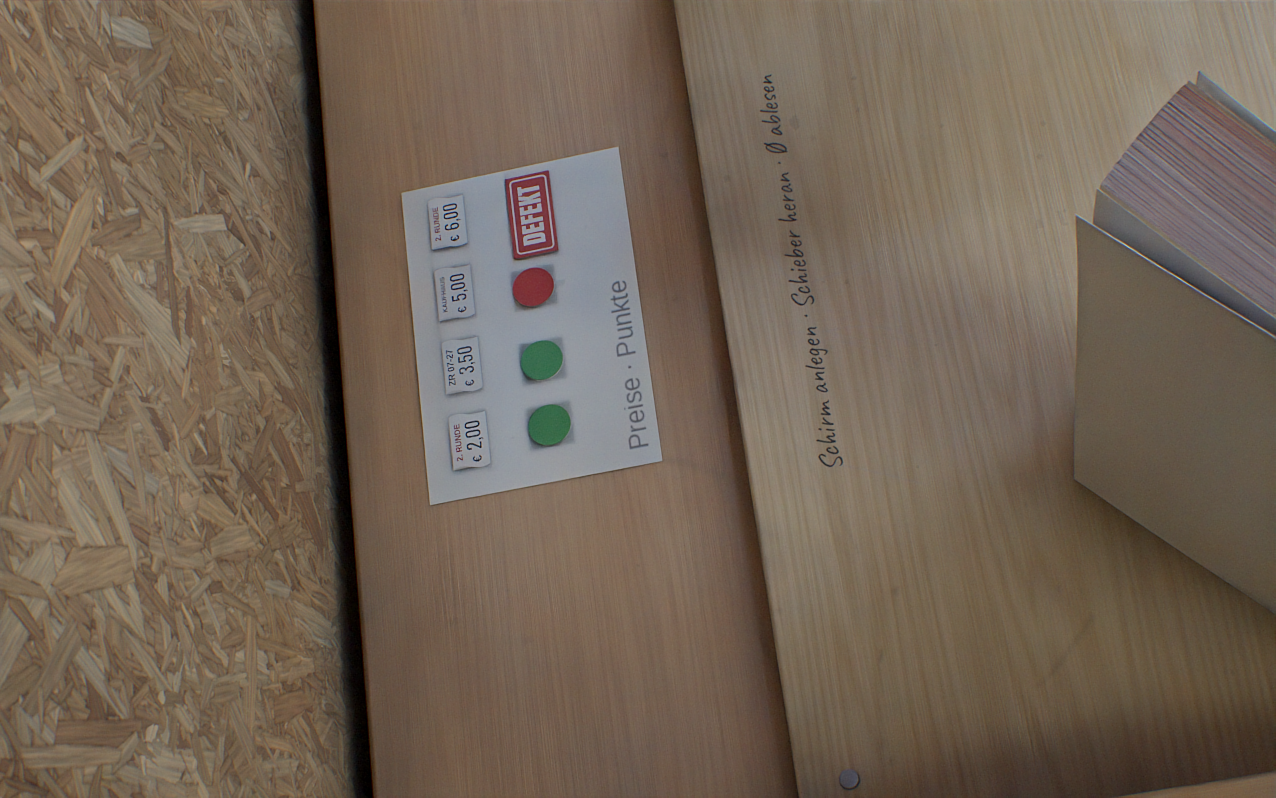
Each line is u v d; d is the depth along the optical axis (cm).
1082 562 77.8
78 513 61.1
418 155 91.7
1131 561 77.4
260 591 75.9
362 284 89.9
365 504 86.0
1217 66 84.2
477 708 81.7
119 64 71.9
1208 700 75.0
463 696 82.0
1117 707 75.5
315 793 77.7
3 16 62.7
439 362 87.7
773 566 80.2
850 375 82.4
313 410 87.1
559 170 89.9
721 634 80.8
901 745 76.6
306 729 78.1
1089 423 72.4
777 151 86.8
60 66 66.4
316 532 84.2
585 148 90.1
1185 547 76.4
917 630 78.1
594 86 91.2
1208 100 58.9
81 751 58.2
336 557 86.3
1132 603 76.8
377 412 87.4
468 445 85.8
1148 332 61.8
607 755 80.0
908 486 80.3
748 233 85.7
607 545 83.1
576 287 87.7
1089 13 86.3
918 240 84.0
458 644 82.9
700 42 89.6
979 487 79.7
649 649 81.2
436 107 92.5
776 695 79.5
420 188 91.1
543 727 80.9
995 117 85.4
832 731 77.3
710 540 82.3
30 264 61.1
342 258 90.6
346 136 92.9
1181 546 76.6
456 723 81.7
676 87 90.4
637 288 87.1
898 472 80.5
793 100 87.6
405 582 84.3
